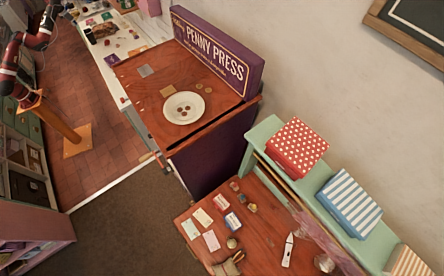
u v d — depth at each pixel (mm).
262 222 904
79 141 2060
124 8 1293
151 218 1686
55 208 1551
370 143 465
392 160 428
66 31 3555
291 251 826
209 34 564
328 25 397
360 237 390
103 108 2374
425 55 261
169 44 789
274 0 475
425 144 340
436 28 234
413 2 241
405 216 461
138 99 614
